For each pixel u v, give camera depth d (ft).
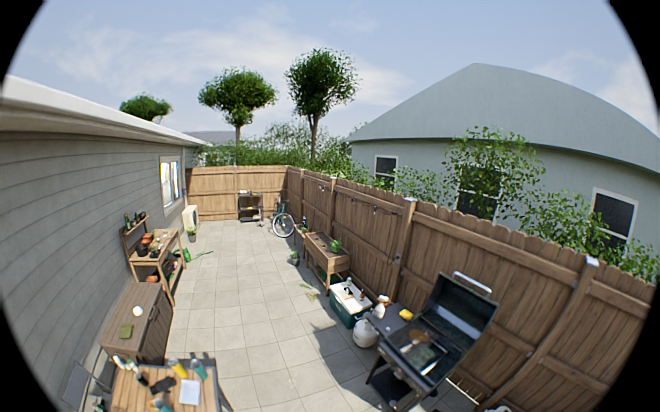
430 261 5.499
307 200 15.752
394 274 6.663
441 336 3.697
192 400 1.851
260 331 6.647
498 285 3.316
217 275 10.027
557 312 1.613
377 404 3.631
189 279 9.032
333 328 7.214
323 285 10.332
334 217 11.558
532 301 2.338
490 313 3.166
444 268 4.986
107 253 4.043
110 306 3.347
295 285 10.162
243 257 12.550
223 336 5.940
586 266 1.145
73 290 1.727
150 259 5.873
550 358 1.216
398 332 4.073
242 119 27.764
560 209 3.141
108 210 4.469
